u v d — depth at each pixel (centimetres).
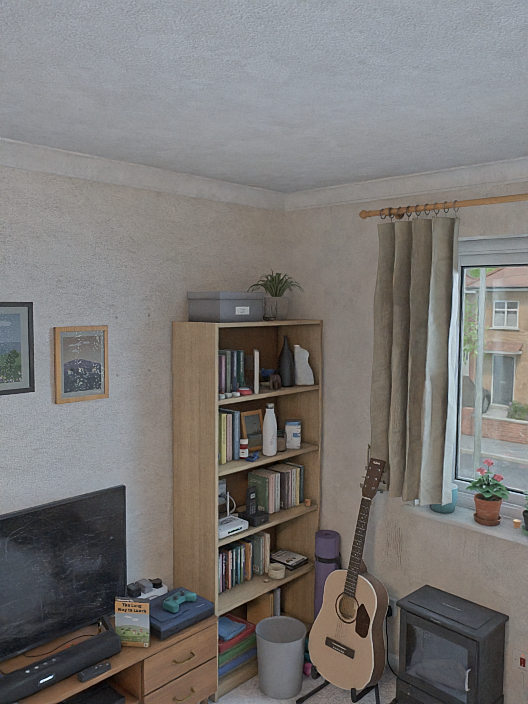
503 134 210.1
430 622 257.0
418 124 198.7
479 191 263.5
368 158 246.8
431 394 269.3
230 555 297.5
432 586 283.1
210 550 274.9
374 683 265.5
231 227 312.2
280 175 281.6
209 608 259.7
